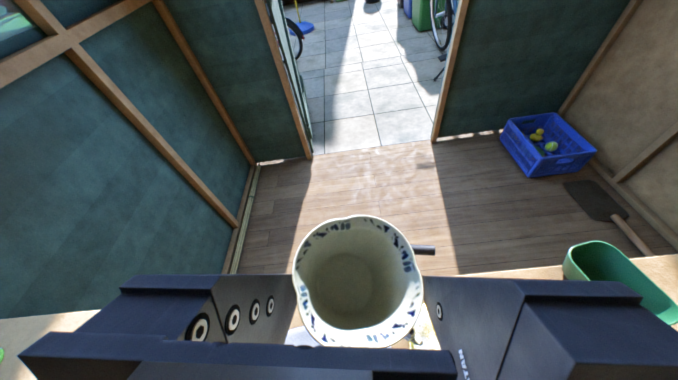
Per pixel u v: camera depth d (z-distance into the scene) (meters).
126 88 0.875
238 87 1.394
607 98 1.343
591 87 1.423
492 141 1.691
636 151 1.236
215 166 1.373
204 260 1.183
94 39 0.782
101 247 0.728
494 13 1.173
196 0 1.075
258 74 1.342
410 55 2.704
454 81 1.433
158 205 0.952
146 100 0.956
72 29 0.691
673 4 1.035
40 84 0.629
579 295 0.053
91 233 0.705
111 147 0.794
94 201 0.724
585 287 0.055
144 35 0.985
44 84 0.638
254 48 1.239
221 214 1.362
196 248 1.137
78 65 0.719
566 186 1.381
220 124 1.480
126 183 0.831
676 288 0.292
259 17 1.137
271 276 0.099
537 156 1.352
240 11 1.115
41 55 0.612
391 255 0.158
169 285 0.061
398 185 1.558
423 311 0.288
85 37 0.723
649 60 1.139
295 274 0.132
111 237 0.760
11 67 0.554
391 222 1.394
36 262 0.580
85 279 0.677
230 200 1.488
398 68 2.551
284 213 1.541
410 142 1.799
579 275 0.286
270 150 1.775
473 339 0.078
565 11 1.182
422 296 0.136
